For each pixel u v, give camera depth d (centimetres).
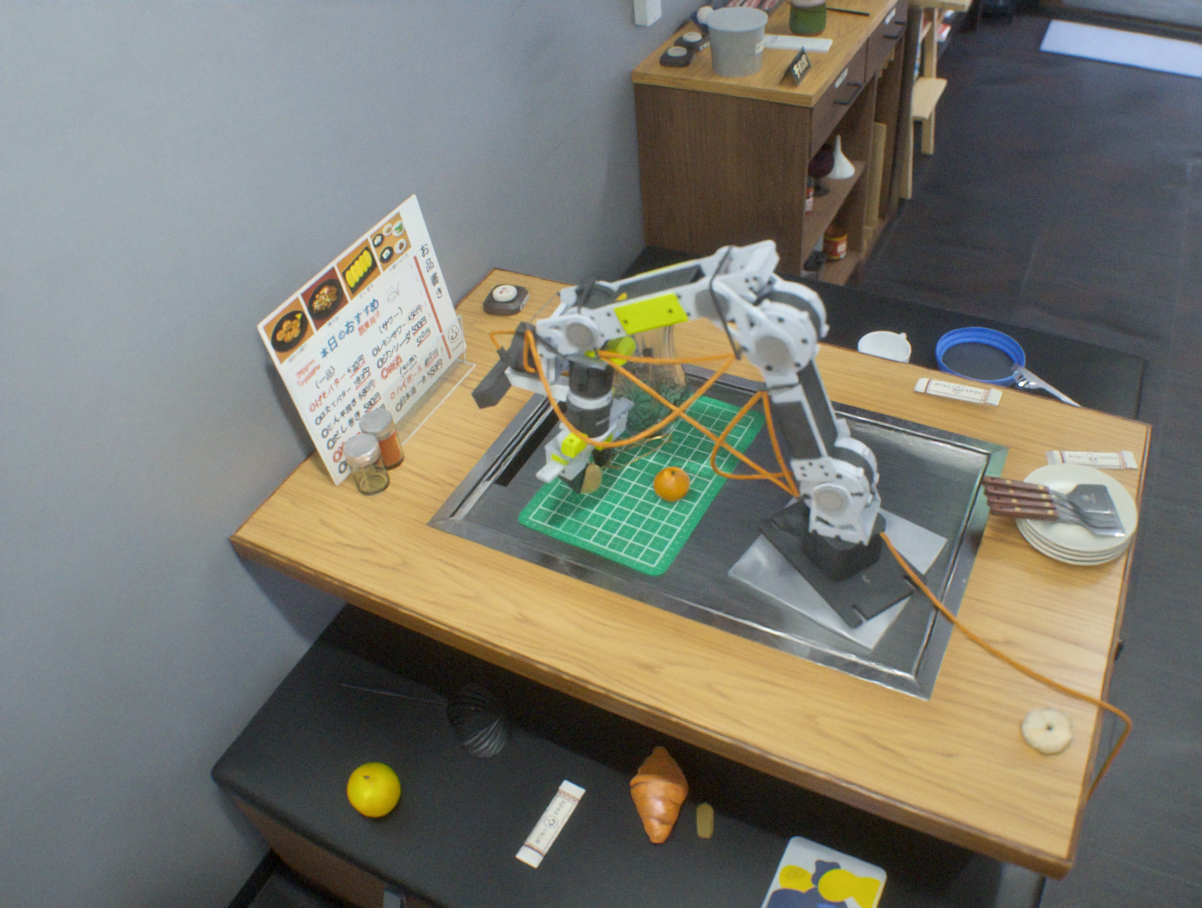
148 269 116.7
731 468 145.2
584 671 120.4
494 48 168.7
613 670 120.2
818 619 123.8
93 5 98.8
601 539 137.2
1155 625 198.8
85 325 110.5
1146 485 227.2
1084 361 196.3
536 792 138.0
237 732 155.9
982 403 149.6
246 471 142.7
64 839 126.3
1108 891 160.4
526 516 141.3
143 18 105.1
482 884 128.8
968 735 109.8
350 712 149.6
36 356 105.5
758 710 114.6
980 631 119.9
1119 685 189.5
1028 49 416.4
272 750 145.6
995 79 394.4
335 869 148.8
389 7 141.8
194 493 134.2
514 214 190.5
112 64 103.4
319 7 129.2
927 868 125.5
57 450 111.5
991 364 196.4
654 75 214.7
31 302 103.0
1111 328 270.7
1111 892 160.2
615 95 213.9
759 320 104.5
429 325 158.5
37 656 115.8
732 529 137.0
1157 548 213.3
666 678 118.8
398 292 150.4
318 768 142.9
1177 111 367.1
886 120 288.9
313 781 141.5
